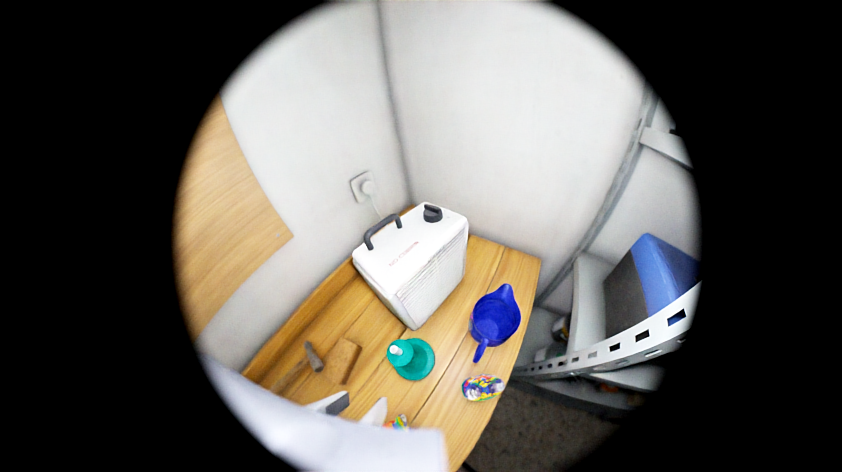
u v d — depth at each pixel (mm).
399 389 274
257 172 201
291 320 326
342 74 247
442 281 352
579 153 260
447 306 419
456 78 287
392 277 224
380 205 552
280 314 316
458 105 338
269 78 130
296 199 300
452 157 456
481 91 286
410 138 481
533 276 454
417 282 269
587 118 203
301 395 234
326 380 275
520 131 308
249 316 234
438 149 461
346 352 310
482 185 467
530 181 376
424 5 157
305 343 322
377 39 247
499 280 460
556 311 627
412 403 252
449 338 356
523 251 537
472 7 138
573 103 201
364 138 395
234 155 142
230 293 185
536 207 412
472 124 357
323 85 230
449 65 268
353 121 342
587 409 486
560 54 146
